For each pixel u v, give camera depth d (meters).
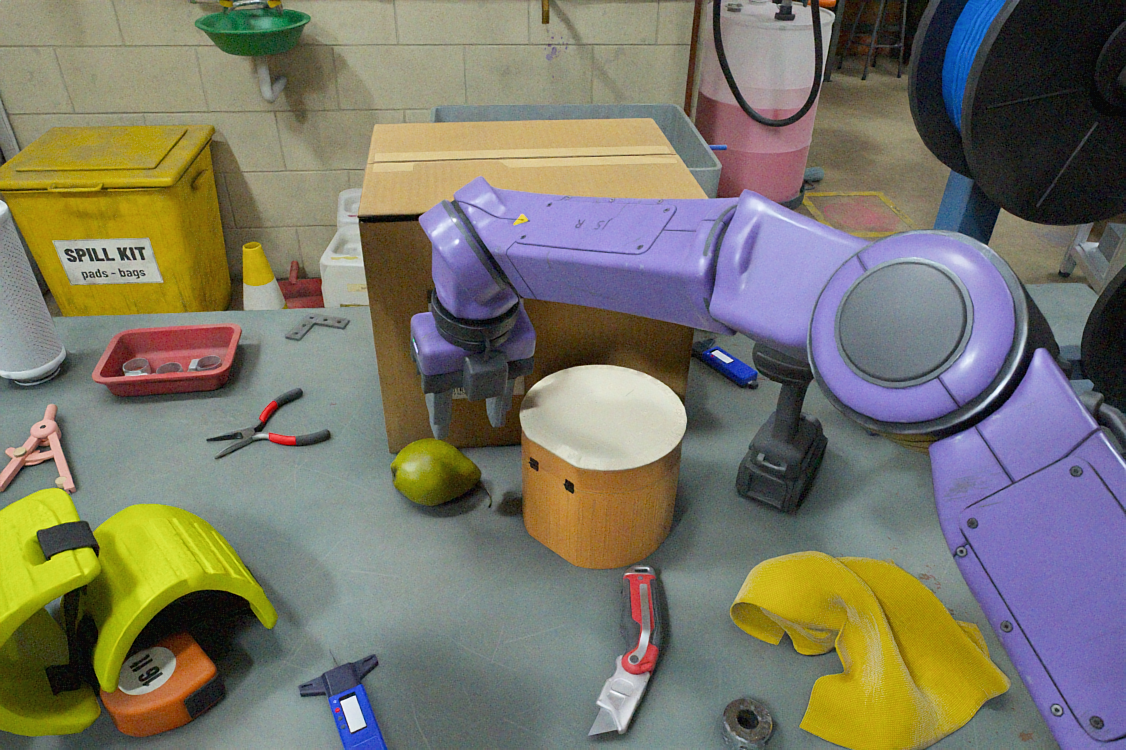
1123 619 0.275
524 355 0.669
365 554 0.738
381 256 0.722
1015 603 0.297
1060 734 0.279
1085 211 0.643
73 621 0.561
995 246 3.271
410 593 0.703
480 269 0.563
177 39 2.391
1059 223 0.646
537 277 0.526
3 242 0.842
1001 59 0.563
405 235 0.714
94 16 2.330
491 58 2.530
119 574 0.592
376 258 0.722
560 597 0.705
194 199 2.347
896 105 4.850
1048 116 0.592
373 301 0.747
